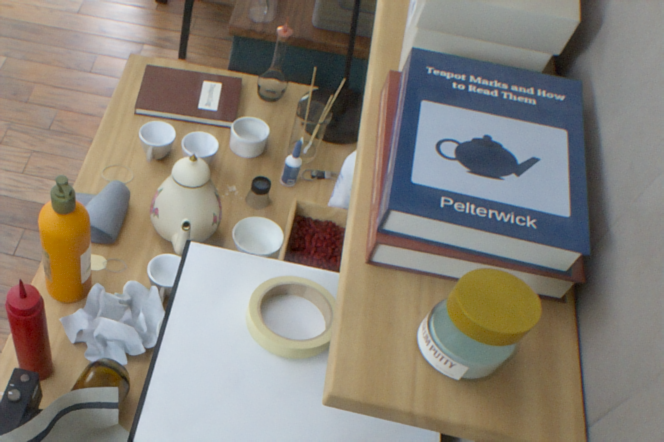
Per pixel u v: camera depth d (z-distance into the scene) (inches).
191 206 43.63
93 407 37.52
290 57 58.83
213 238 47.53
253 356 27.33
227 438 25.48
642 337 16.58
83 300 44.53
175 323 28.03
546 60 23.21
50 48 106.95
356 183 22.20
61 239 38.95
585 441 17.68
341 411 26.20
